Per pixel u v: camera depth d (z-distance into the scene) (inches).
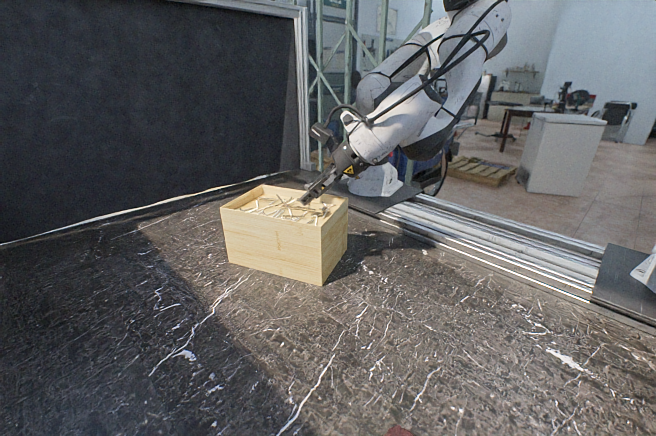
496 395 17.22
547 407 16.52
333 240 27.20
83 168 36.14
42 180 33.40
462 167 158.24
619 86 241.83
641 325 21.42
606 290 22.94
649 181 154.58
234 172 49.83
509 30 338.75
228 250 28.90
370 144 22.82
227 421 15.87
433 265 29.25
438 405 16.72
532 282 26.17
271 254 26.96
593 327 21.89
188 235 34.44
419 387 17.72
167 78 39.05
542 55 324.16
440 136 25.06
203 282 26.65
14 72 29.38
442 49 26.99
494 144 235.25
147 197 41.81
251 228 26.59
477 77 26.27
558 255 27.97
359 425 15.75
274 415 16.19
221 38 42.07
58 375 18.09
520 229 33.17
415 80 21.06
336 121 107.73
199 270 28.29
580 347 20.26
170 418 15.94
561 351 19.98
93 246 32.06
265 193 32.76
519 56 339.57
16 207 32.21
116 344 20.35
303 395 17.25
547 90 277.84
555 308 23.77
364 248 32.08
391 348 20.30
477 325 22.17
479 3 26.52
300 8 47.03
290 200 28.88
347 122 24.73
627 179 157.22
